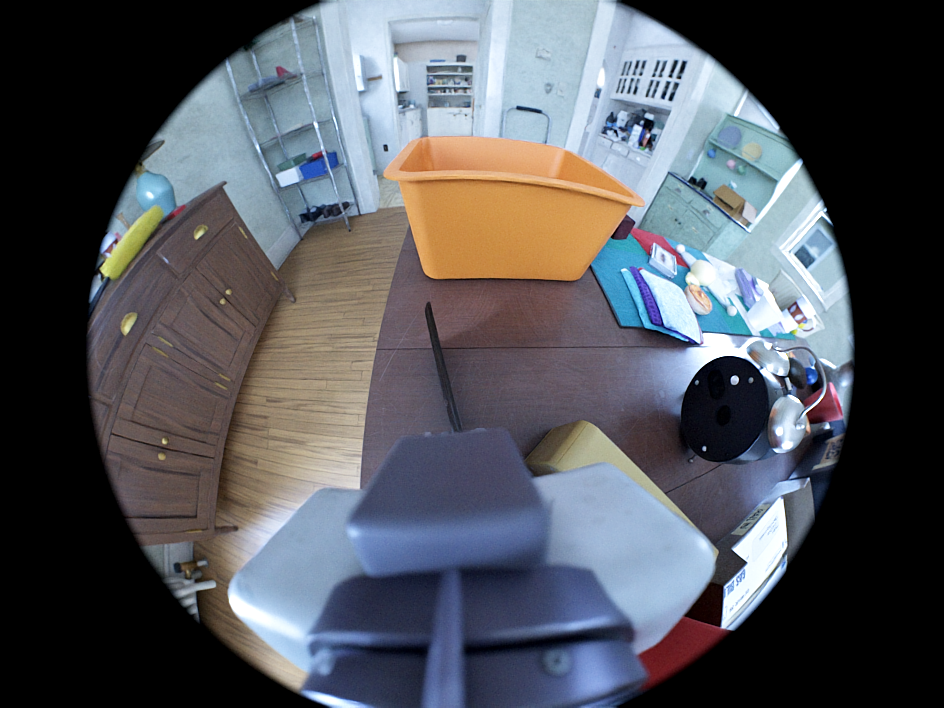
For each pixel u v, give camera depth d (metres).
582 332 0.258
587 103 0.962
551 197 0.179
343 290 1.297
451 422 0.133
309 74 0.610
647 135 1.351
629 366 0.237
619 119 1.612
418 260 0.312
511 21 0.483
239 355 0.778
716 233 1.027
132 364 0.240
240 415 0.841
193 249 0.446
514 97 1.014
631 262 0.350
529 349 0.242
